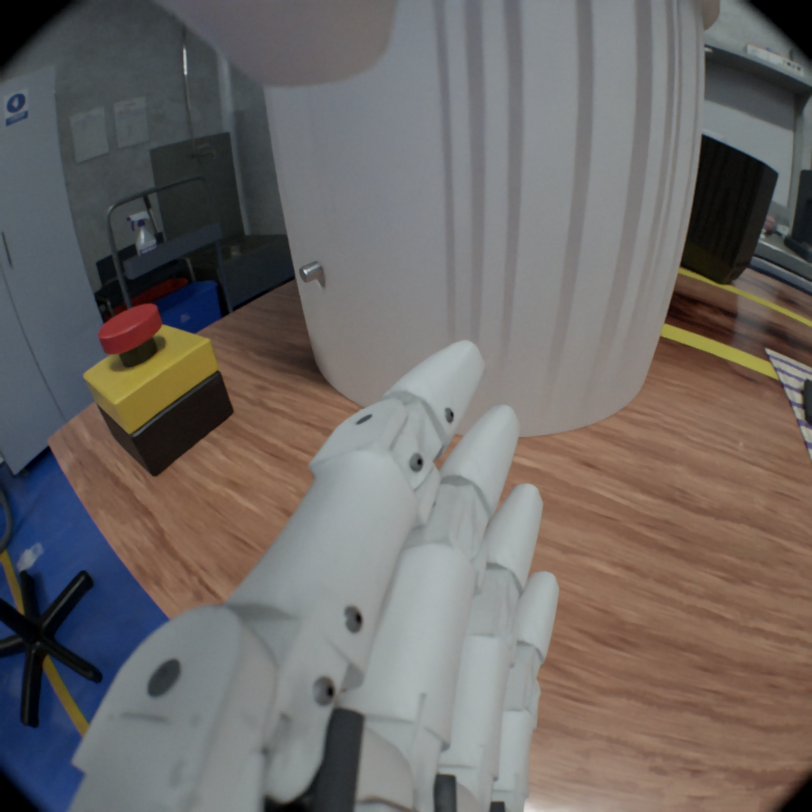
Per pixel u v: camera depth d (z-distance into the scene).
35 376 1.236
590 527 0.164
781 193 0.856
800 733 0.060
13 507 1.137
